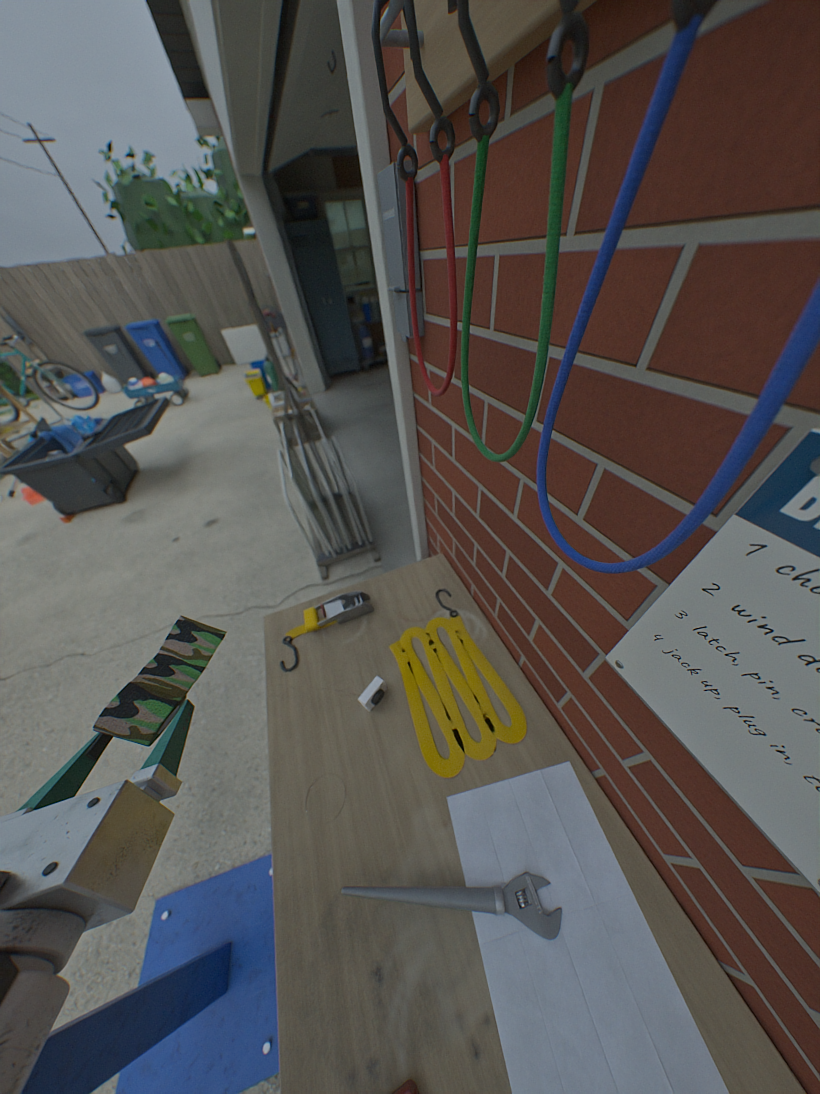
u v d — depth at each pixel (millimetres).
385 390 4483
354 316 4954
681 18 102
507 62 211
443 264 380
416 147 351
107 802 205
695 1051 302
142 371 5740
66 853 182
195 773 1250
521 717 523
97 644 1745
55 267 4950
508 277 290
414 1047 318
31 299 5070
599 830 419
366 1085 305
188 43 3011
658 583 252
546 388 293
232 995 852
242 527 2414
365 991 344
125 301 5464
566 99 146
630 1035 311
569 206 216
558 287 245
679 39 106
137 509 2745
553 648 452
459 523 640
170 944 927
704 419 185
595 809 435
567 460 299
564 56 188
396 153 392
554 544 364
